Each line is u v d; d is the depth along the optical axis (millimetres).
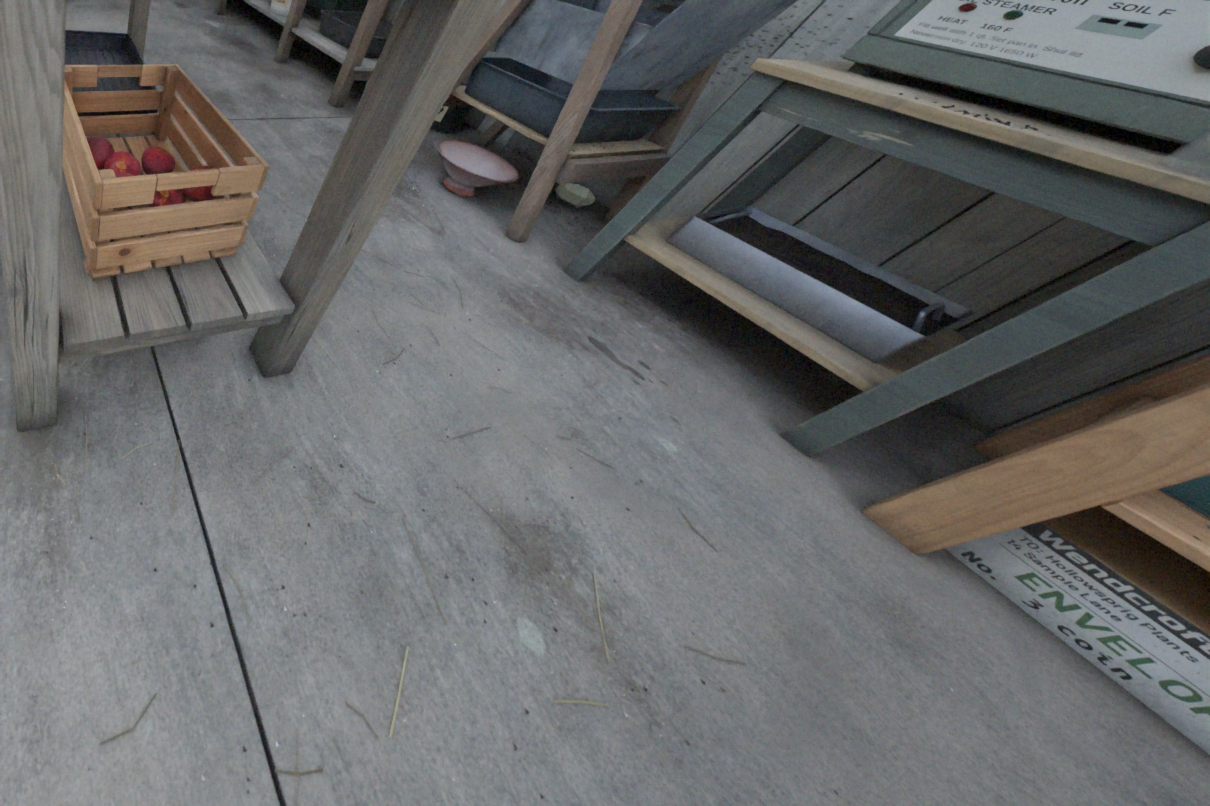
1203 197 532
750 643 583
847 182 1054
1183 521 557
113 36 1530
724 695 539
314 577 583
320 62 2412
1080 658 615
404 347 906
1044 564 641
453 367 883
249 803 433
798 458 813
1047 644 624
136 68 931
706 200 1272
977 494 652
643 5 1384
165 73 961
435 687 514
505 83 1311
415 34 470
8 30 329
